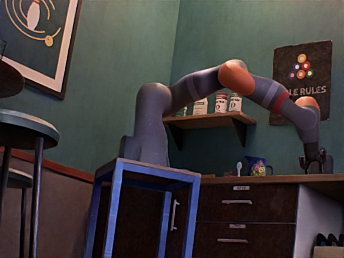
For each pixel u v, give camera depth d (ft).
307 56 12.405
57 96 11.597
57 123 11.618
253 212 9.958
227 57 13.617
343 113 11.610
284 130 12.282
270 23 13.180
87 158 12.186
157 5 14.223
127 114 13.196
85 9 12.369
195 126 13.397
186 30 14.547
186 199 10.809
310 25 12.569
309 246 9.835
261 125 12.632
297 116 9.551
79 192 11.955
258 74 13.012
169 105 10.331
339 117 11.638
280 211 9.676
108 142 12.686
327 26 12.321
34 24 11.256
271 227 9.691
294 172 11.897
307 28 12.593
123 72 13.173
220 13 14.077
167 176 9.574
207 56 13.958
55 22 11.676
